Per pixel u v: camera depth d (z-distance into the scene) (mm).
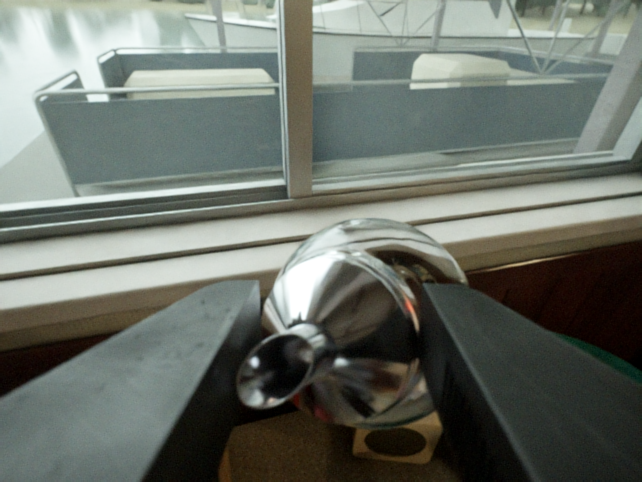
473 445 61
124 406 55
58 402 56
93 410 54
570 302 525
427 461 395
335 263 111
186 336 75
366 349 99
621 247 465
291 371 99
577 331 589
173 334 76
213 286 101
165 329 78
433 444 371
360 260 114
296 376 98
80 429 51
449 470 395
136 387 59
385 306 102
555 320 545
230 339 78
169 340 73
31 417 53
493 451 54
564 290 500
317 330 97
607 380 61
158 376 62
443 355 81
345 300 103
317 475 388
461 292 96
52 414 54
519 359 66
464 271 410
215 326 79
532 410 54
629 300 575
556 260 441
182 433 54
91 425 51
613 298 556
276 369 95
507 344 71
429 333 93
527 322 80
